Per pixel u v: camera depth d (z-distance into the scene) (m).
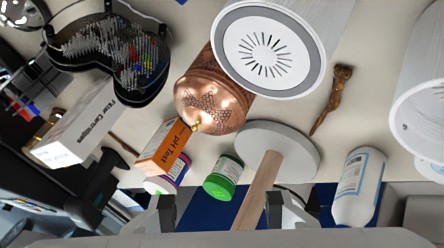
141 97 0.496
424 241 0.177
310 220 0.205
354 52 0.430
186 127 0.697
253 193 0.577
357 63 0.440
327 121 0.537
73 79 0.729
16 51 0.798
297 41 0.306
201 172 0.852
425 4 0.359
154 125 0.780
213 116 0.411
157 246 0.180
